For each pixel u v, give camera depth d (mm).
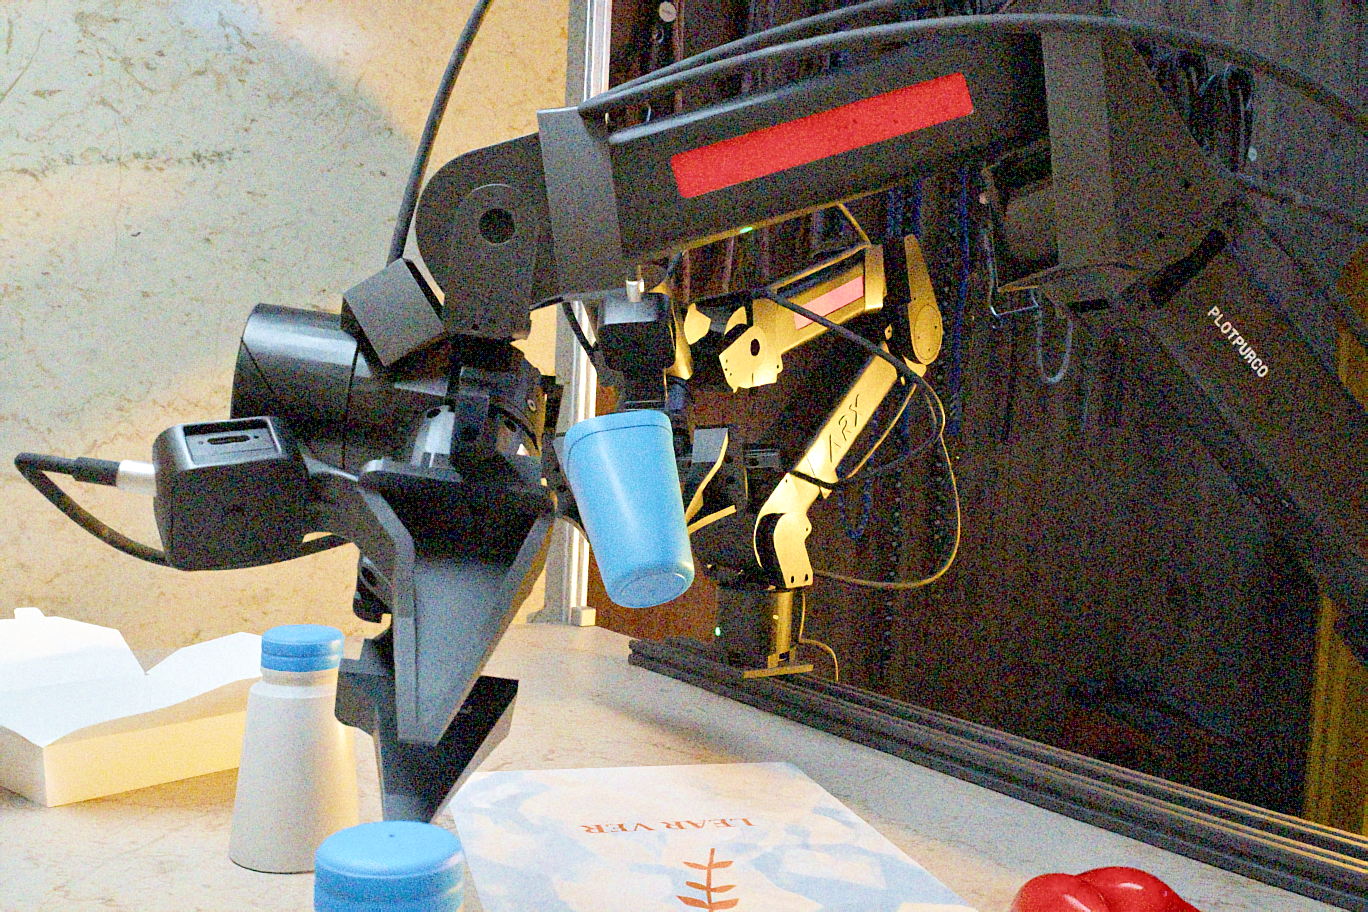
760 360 959
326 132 1164
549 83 1289
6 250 1023
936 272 2579
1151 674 3017
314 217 1163
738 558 992
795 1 2352
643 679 1069
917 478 2584
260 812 611
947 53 514
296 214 1153
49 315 1044
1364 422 545
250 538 459
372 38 1183
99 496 1074
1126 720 2489
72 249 1051
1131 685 2668
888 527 2548
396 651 379
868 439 2508
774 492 993
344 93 1172
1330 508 545
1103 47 505
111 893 573
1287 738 3337
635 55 2141
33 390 1040
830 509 2466
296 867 609
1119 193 509
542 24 1281
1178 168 512
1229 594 3163
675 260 956
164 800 707
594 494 729
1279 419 540
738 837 686
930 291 1143
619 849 659
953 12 2562
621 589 713
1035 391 2753
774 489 994
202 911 560
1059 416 2797
